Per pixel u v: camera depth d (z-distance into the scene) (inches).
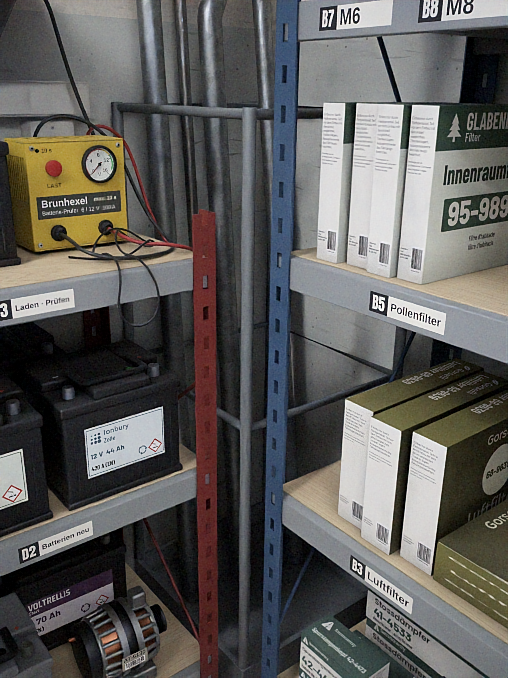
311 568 67.52
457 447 34.48
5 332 49.06
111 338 57.80
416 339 55.10
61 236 40.80
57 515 40.67
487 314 28.79
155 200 52.54
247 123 39.08
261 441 72.84
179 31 51.68
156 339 60.70
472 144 32.26
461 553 34.43
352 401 38.74
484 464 36.82
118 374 41.36
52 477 42.62
